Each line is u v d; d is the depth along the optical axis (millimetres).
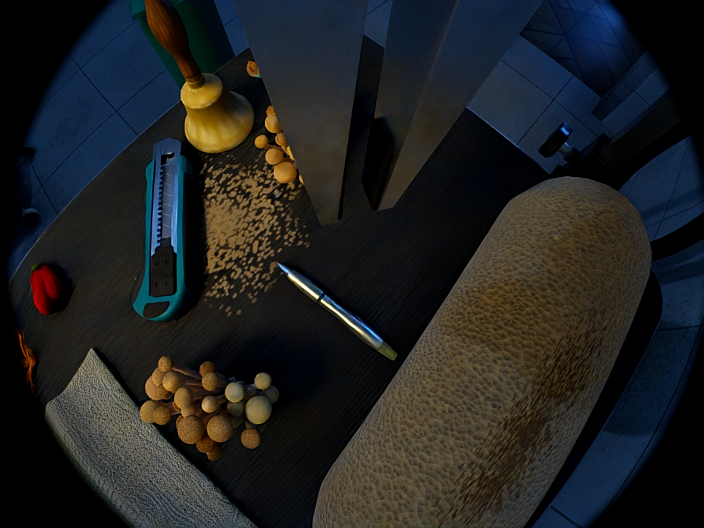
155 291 269
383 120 92
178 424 189
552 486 260
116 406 260
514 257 202
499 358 172
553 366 164
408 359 221
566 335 169
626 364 290
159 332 284
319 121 65
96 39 1146
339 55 52
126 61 1108
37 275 268
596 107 1092
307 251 307
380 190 107
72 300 287
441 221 320
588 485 323
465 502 147
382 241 313
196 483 248
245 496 252
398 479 161
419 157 93
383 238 313
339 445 266
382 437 183
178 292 272
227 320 289
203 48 580
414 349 224
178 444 260
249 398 219
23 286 287
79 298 288
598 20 1272
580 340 168
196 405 226
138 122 1037
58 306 284
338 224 315
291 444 265
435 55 59
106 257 299
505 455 152
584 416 168
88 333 280
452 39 56
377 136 95
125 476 244
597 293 174
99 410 259
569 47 1200
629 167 504
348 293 299
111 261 298
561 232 194
